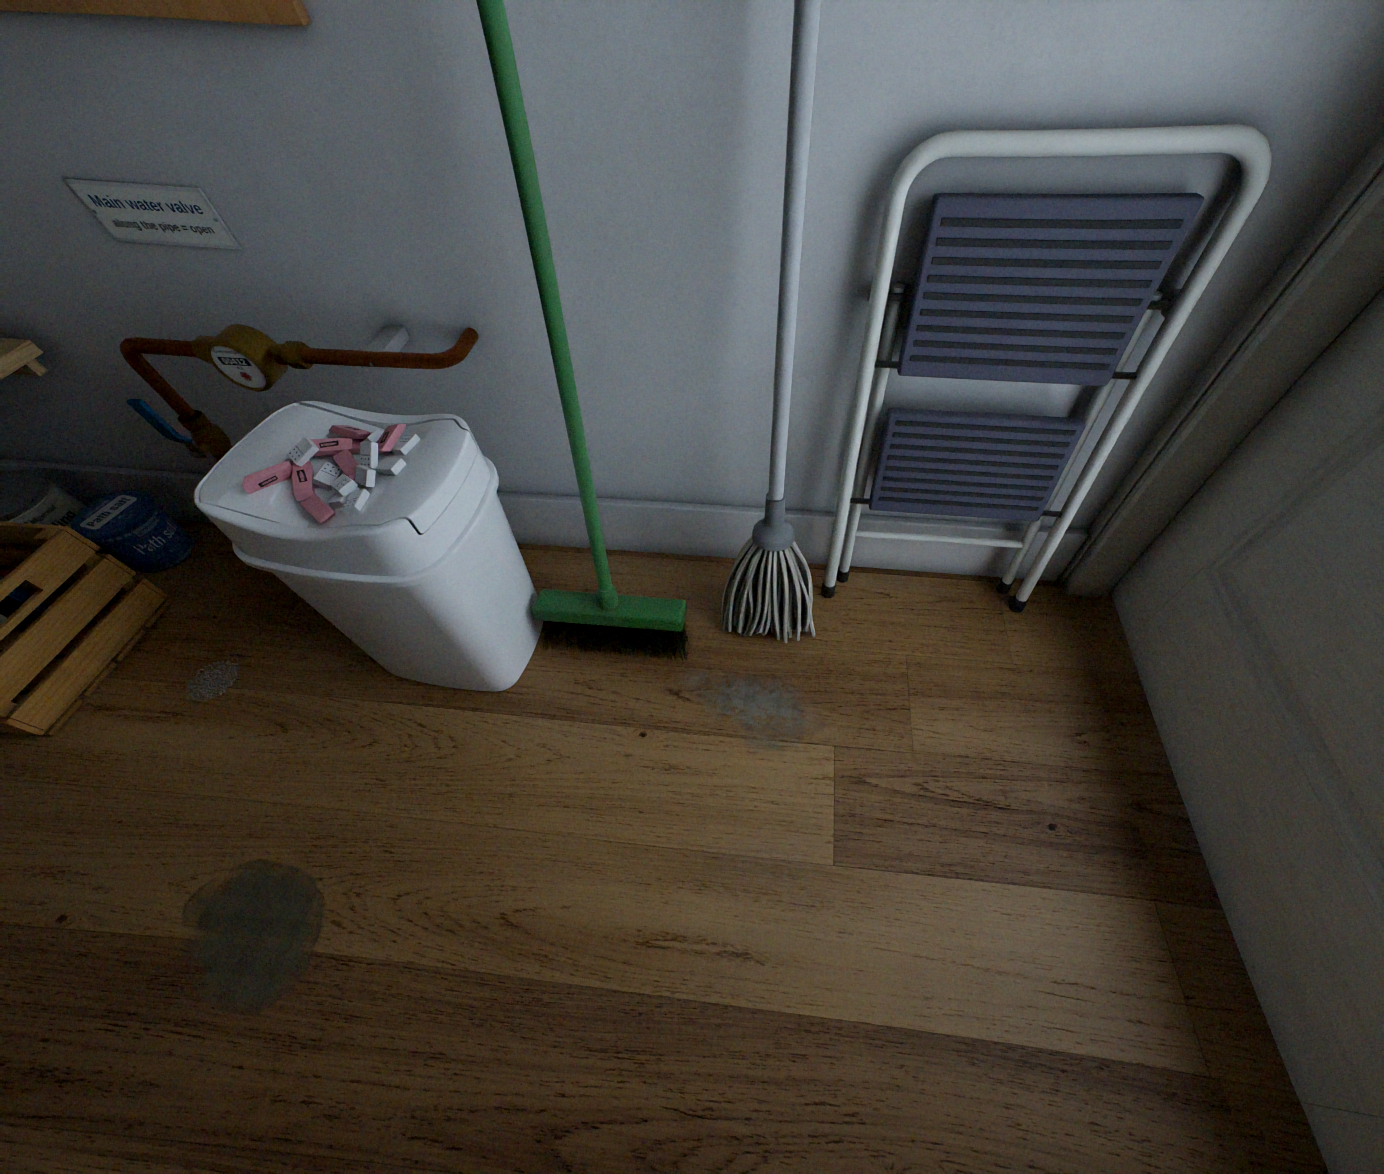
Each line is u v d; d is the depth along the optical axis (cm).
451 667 97.1
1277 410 77.9
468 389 96.3
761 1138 69.1
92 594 104.8
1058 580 116.8
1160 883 84.2
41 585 98.1
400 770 96.6
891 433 87.0
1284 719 73.8
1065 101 59.5
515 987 78.4
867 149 64.2
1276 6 53.7
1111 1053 73.2
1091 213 64.1
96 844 90.9
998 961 78.9
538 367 91.5
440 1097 72.0
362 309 86.5
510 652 100.4
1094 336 73.3
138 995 79.4
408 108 66.0
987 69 58.2
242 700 104.9
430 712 102.7
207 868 88.3
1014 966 78.6
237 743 100.0
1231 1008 75.8
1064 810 90.4
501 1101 71.6
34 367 99.0
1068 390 84.8
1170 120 60.0
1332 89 57.6
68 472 122.6
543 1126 70.2
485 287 81.7
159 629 114.5
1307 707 71.0
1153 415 86.5
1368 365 67.0
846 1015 75.8
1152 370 75.7
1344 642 67.0
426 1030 75.9
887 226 67.0
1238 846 78.8
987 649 107.8
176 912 85.0
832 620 112.3
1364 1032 62.9
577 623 104.6
